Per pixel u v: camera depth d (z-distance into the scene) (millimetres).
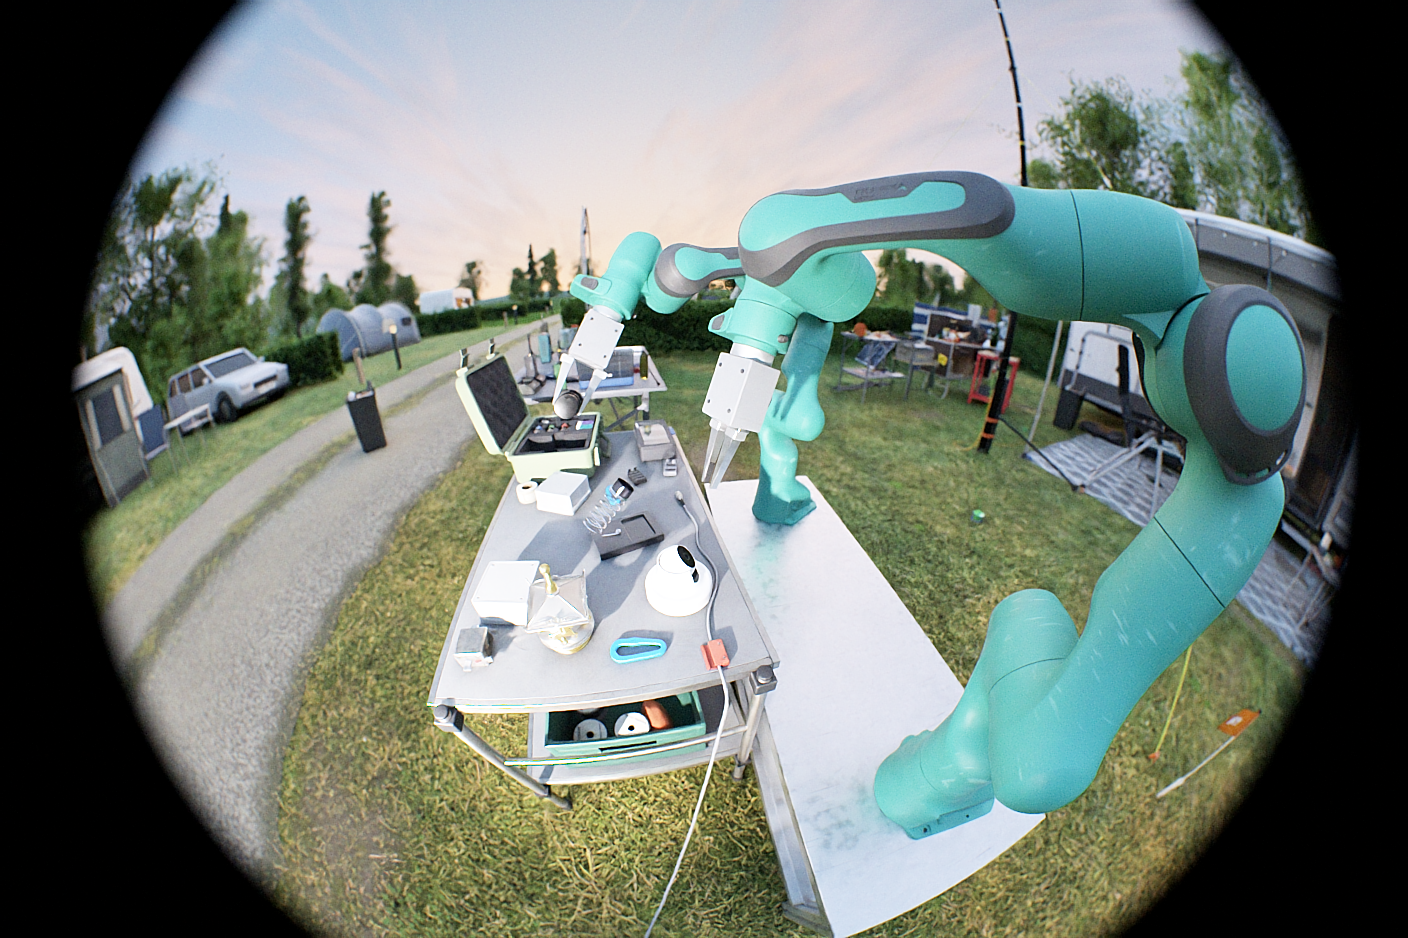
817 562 848
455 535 1410
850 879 212
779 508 991
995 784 143
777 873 386
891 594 730
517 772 379
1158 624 98
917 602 1136
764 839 472
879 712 467
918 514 1679
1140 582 125
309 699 466
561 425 990
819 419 838
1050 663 185
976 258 193
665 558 490
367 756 426
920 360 3644
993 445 2526
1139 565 132
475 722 664
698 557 608
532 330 11514
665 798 569
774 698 515
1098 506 1541
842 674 550
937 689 486
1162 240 87
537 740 538
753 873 393
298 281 20826
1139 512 1404
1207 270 1049
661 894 339
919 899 152
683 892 347
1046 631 215
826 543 918
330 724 442
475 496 1737
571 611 382
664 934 241
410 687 691
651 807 543
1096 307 153
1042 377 6164
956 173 177
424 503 1625
